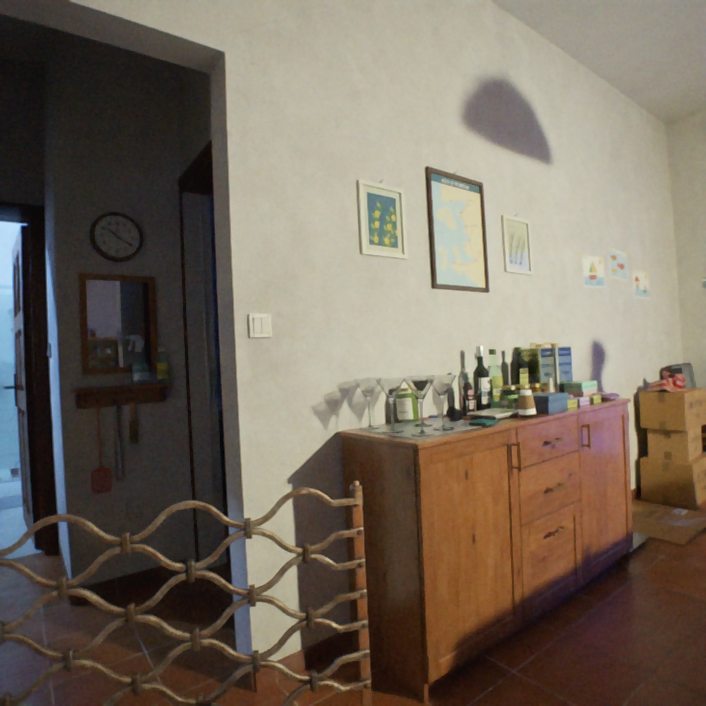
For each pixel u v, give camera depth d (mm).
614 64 3110
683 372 3822
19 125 2759
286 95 1701
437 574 1481
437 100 2196
